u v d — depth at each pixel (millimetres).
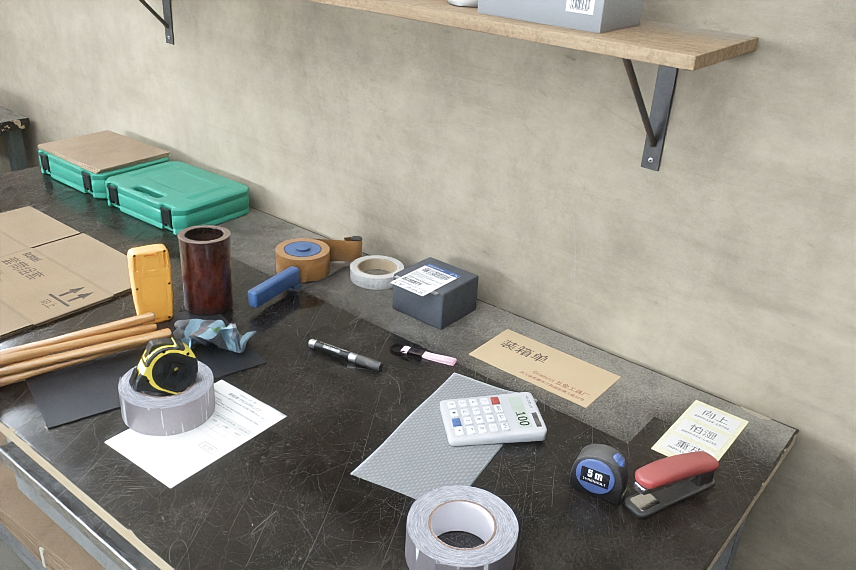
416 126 1544
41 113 2485
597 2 1045
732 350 1280
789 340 1216
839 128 1077
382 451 1138
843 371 1179
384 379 1306
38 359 1245
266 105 1802
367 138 1637
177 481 1064
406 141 1573
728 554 1315
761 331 1239
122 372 1280
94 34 2152
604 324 1419
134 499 1030
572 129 1333
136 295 1380
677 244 1281
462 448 1154
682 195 1249
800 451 1263
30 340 1355
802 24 1065
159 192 1823
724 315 1269
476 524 996
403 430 1184
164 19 1930
